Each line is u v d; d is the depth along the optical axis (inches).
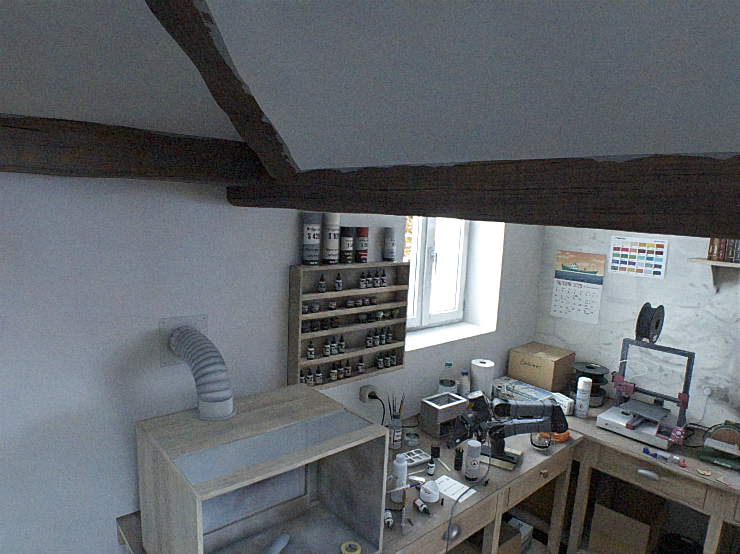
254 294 67.04
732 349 88.44
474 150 31.11
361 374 80.09
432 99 26.58
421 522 60.77
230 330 65.33
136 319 56.86
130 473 58.65
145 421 51.30
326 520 59.60
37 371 50.48
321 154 41.92
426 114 28.52
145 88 39.16
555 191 28.50
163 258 58.04
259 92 33.27
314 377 75.82
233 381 66.67
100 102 40.22
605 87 20.46
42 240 49.25
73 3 27.71
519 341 116.73
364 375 79.25
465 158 32.80
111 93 39.05
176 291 59.66
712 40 15.86
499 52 20.68
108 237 53.57
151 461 47.59
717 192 22.12
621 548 86.83
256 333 68.09
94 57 33.61
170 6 24.69
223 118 47.27
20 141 40.14
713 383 91.16
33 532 51.91
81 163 43.50
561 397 98.13
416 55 22.99
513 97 23.70
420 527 59.75
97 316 53.90
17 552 50.98
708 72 17.37
